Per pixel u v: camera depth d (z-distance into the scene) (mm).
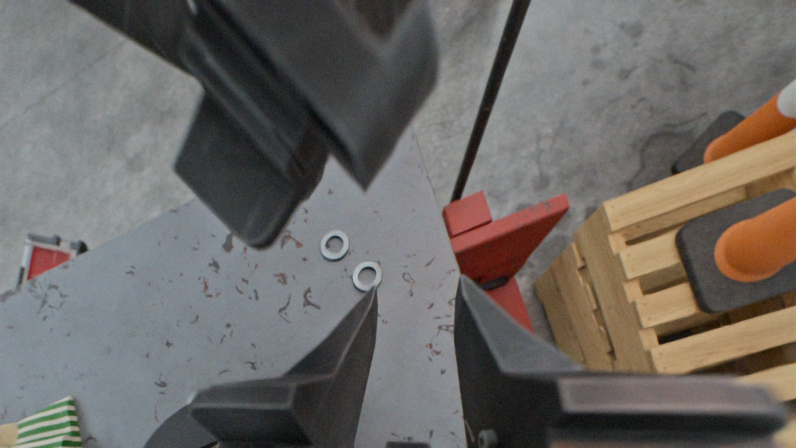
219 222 276
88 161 1485
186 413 162
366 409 257
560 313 1066
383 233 251
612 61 1100
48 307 310
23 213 1558
